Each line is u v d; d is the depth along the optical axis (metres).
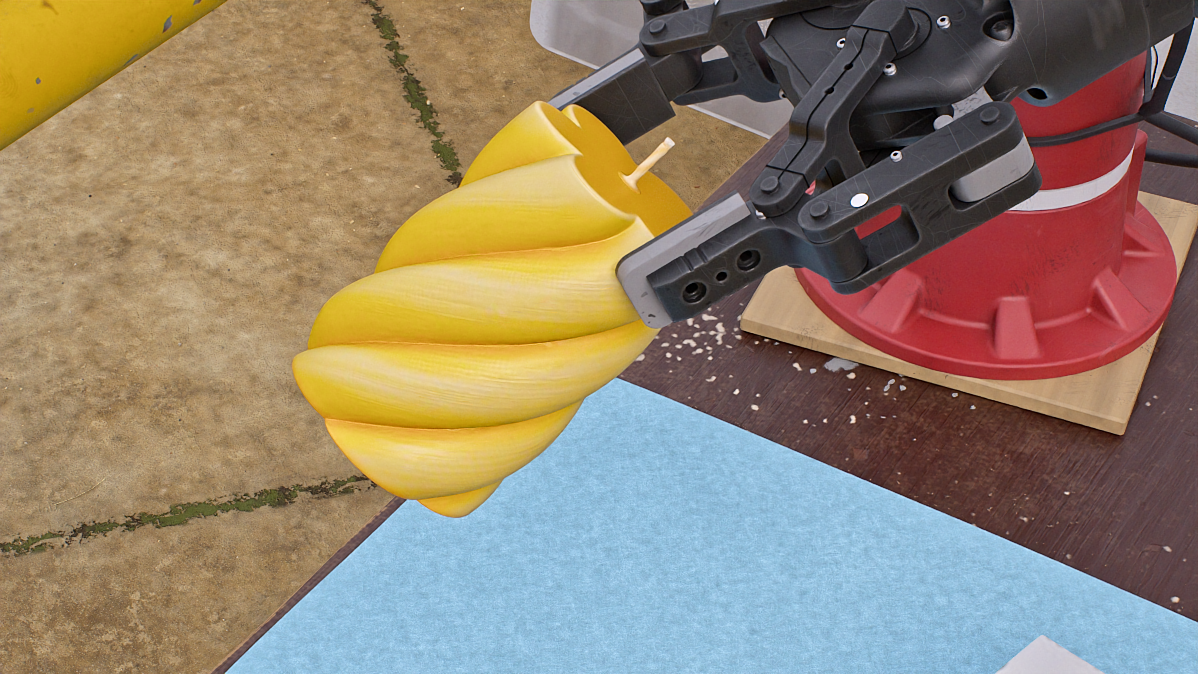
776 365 1.220
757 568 1.097
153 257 3.619
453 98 3.997
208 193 3.756
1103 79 1.143
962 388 1.204
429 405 0.614
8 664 2.947
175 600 3.046
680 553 1.104
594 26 3.094
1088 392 1.193
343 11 4.207
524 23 4.196
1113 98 1.155
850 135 0.610
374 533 1.107
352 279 3.592
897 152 0.576
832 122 0.590
